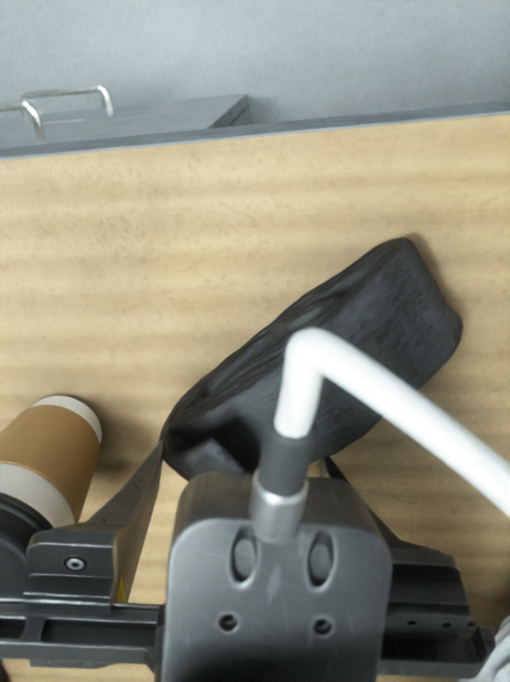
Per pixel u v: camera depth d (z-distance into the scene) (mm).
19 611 201
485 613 384
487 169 261
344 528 121
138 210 282
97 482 361
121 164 273
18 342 321
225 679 126
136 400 331
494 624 388
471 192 266
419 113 271
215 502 126
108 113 853
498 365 304
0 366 329
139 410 334
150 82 1096
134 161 272
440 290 288
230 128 291
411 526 356
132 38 1066
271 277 292
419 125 255
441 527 355
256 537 121
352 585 123
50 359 324
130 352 318
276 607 124
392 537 228
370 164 264
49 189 281
